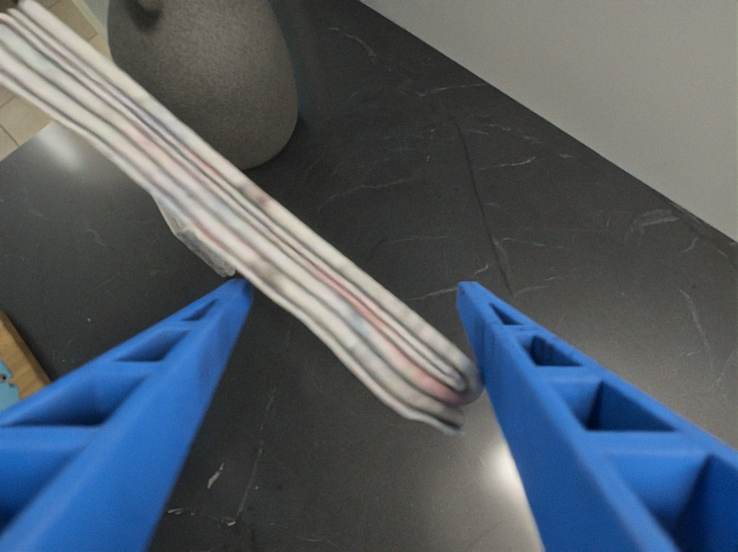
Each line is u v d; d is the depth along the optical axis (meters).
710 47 0.316
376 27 0.558
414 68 0.530
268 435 0.402
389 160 0.489
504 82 0.492
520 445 0.062
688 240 0.424
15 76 0.079
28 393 0.422
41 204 0.517
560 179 0.460
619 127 0.422
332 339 0.078
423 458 0.382
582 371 0.063
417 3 0.503
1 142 1.742
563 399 0.062
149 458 0.054
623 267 0.421
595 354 0.397
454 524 0.363
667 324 0.399
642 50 0.354
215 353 0.078
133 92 0.080
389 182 0.479
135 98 0.081
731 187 0.382
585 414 0.063
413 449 0.386
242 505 0.384
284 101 0.439
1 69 0.082
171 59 0.351
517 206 0.454
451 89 0.513
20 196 0.525
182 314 0.080
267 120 0.431
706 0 0.298
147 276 0.471
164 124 0.081
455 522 0.363
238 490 0.389
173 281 0.465
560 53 0.411
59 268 0.485
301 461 0.392
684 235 0.426
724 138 0.356
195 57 0.353
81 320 0.461
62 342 0.455
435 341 0.080
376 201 0.473
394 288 0.438
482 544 0.356
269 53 0.390
